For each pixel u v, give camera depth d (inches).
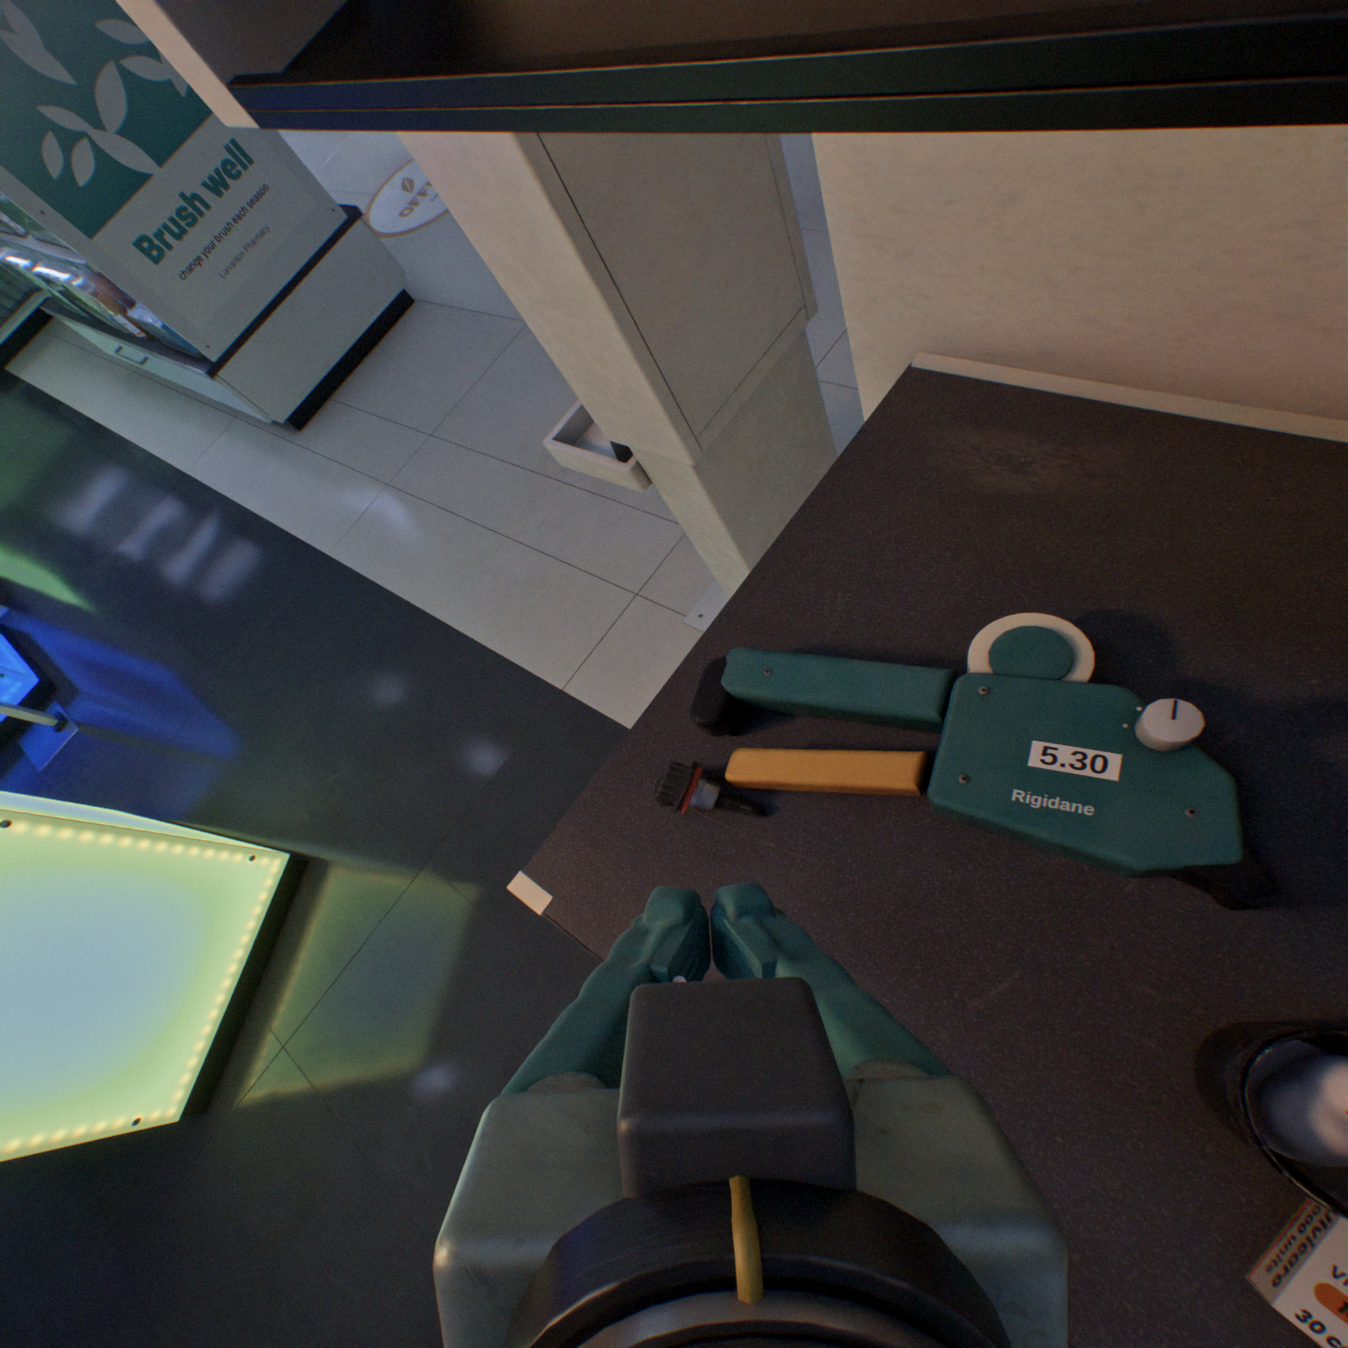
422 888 58.83
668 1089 3.90
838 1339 3.12
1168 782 11.40
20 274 108.61
